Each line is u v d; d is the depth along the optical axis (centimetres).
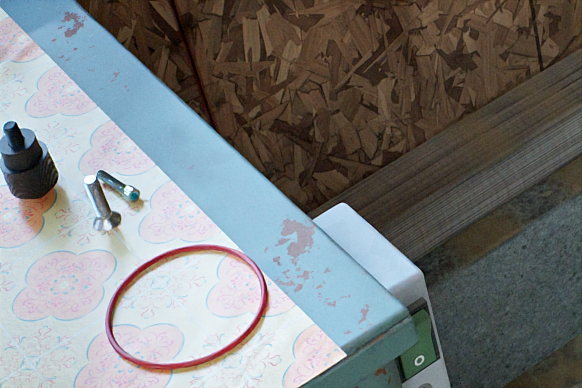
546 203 192.2
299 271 94.9
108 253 98.0
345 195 185.8
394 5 175.9
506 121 190.8
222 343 91.7
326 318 92.1
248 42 166.2
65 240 99.4
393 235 183.1
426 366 103.9
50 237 99.7
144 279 96.1
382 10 175.2
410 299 100.4
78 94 109.2
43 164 100.4
